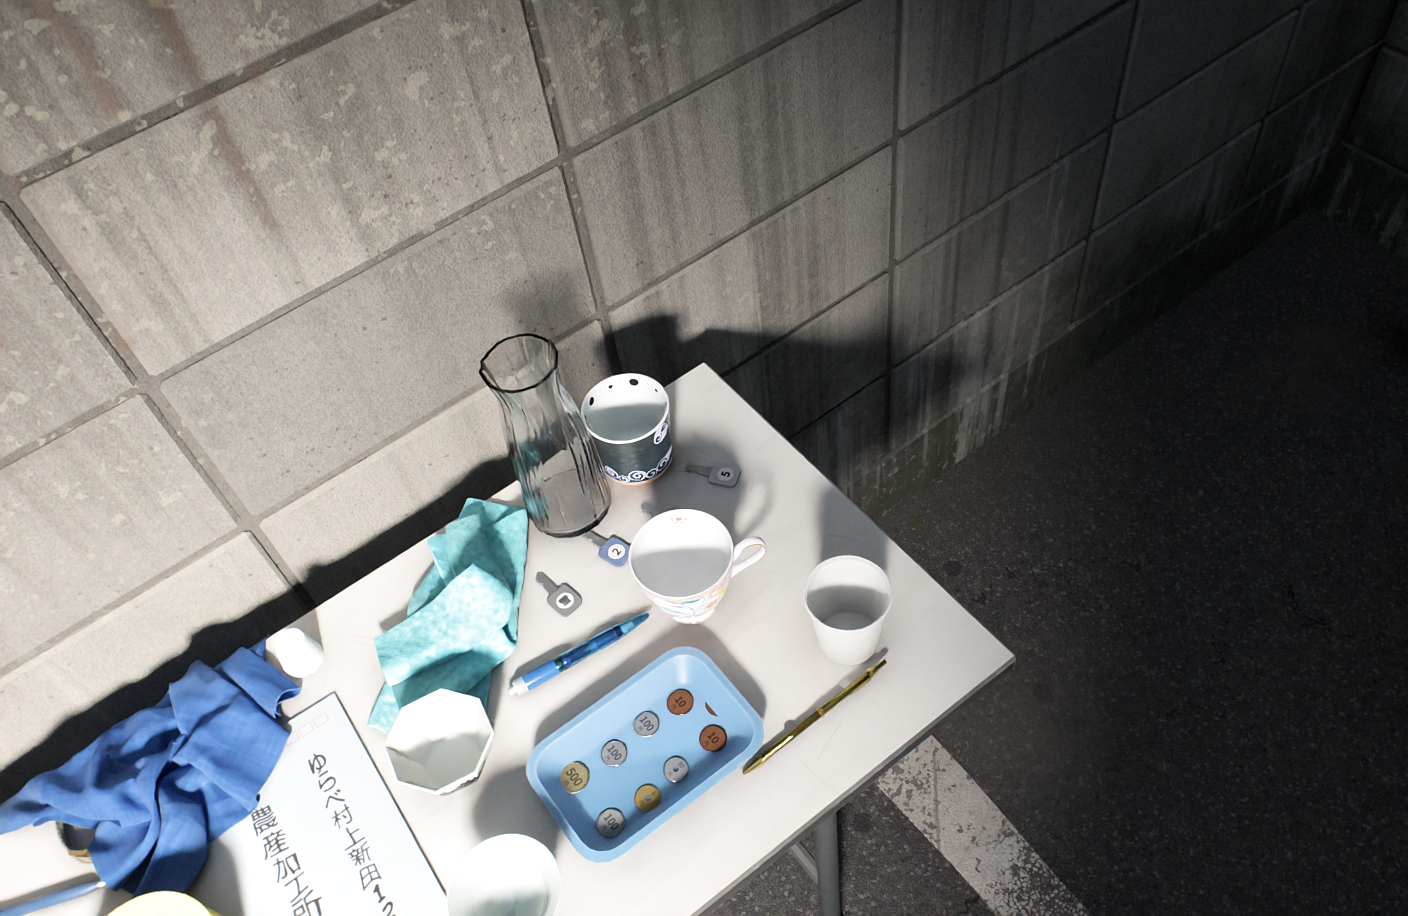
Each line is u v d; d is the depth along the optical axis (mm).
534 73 983
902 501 1952
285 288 964
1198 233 2014
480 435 1219
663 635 1055
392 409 1121
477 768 938
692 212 1207
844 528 1103
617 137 1084
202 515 1059
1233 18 1633
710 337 1355
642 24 1020
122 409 944
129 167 824
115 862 954
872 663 1018
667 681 1016
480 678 1036
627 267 1198
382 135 931
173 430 990
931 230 1498
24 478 926
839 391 1607
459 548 1110
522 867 910
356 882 946
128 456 973
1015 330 1818
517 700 1031
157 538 1044
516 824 965
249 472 1061
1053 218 1672
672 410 1209
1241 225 2106
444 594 1057
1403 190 2087
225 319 948
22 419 894
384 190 964
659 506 1139
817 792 956
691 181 1178
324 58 862
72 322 870
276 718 1043
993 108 1416
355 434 1112
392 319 1053
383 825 972
